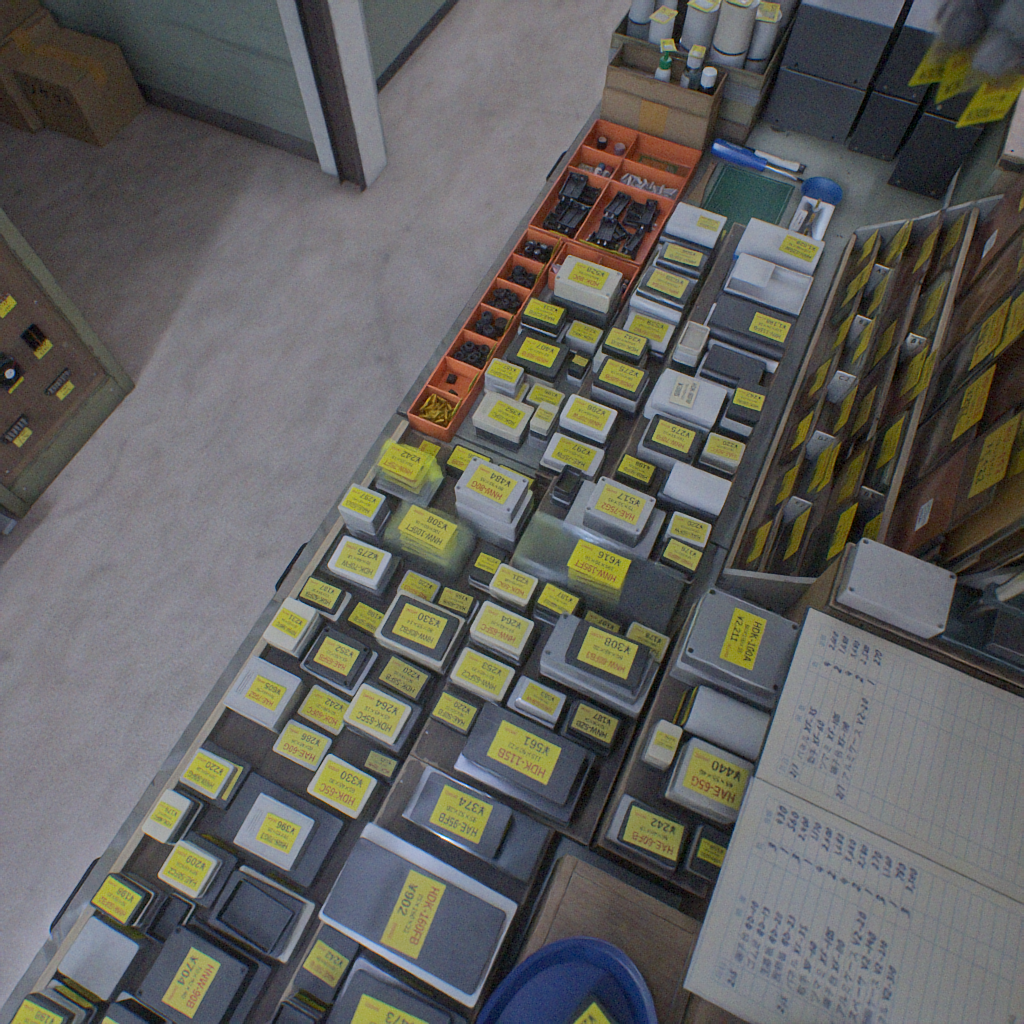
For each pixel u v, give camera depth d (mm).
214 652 1756
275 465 1978
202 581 1834
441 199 2415
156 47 2380
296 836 827
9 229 1574
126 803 1609
